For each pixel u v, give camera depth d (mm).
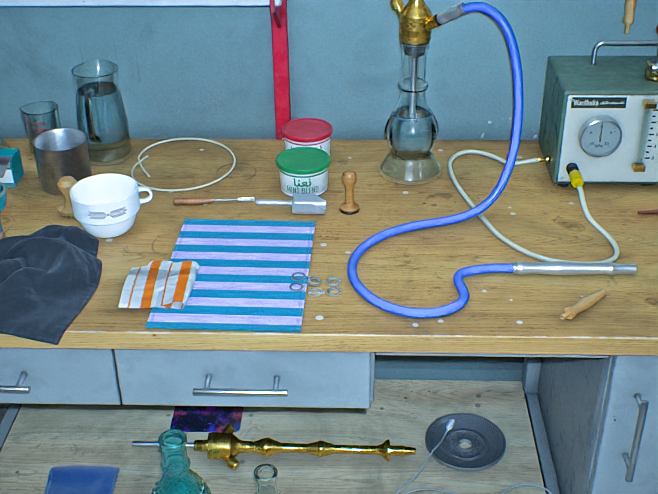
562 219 1767
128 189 1761
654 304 1532
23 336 1484
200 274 1616
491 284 1588
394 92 2034
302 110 2063
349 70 2012
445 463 2103
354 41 1978
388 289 1579
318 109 2060
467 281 1596
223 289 1577
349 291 1575
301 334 1479
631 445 1601
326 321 1505
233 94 2049
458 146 2034
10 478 2109
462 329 1483
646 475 1635
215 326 1490
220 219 1782
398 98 2040
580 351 1477
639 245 1686
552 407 2158
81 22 1978
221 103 2061
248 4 1791
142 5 1799
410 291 1573
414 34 1760
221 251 1678
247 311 1523
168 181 1914
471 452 2149
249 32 1976
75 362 1550
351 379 1548
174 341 1494
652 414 1564
